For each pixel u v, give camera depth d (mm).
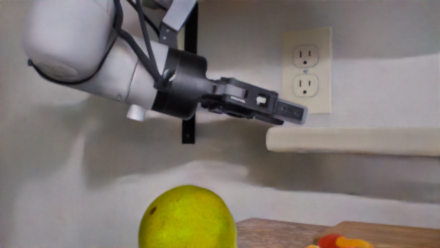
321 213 563
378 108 532
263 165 610
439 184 491
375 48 536
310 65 572
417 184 504
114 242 752
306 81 574
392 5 527
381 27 533
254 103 451
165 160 700
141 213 722
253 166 618
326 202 561
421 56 507
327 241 242
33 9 375
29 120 893
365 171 537
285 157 593
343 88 556
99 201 775
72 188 814
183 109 476
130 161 739
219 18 658
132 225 731
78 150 809
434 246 378
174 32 485
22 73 914
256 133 618
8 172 927
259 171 613
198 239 273
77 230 803
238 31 640
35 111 884
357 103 545
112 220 756
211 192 302
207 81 469
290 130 470
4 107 945
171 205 285
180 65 466
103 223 767
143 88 459
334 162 558
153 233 280
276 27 608
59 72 386
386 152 411
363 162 538
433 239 407
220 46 655
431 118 499
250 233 501
